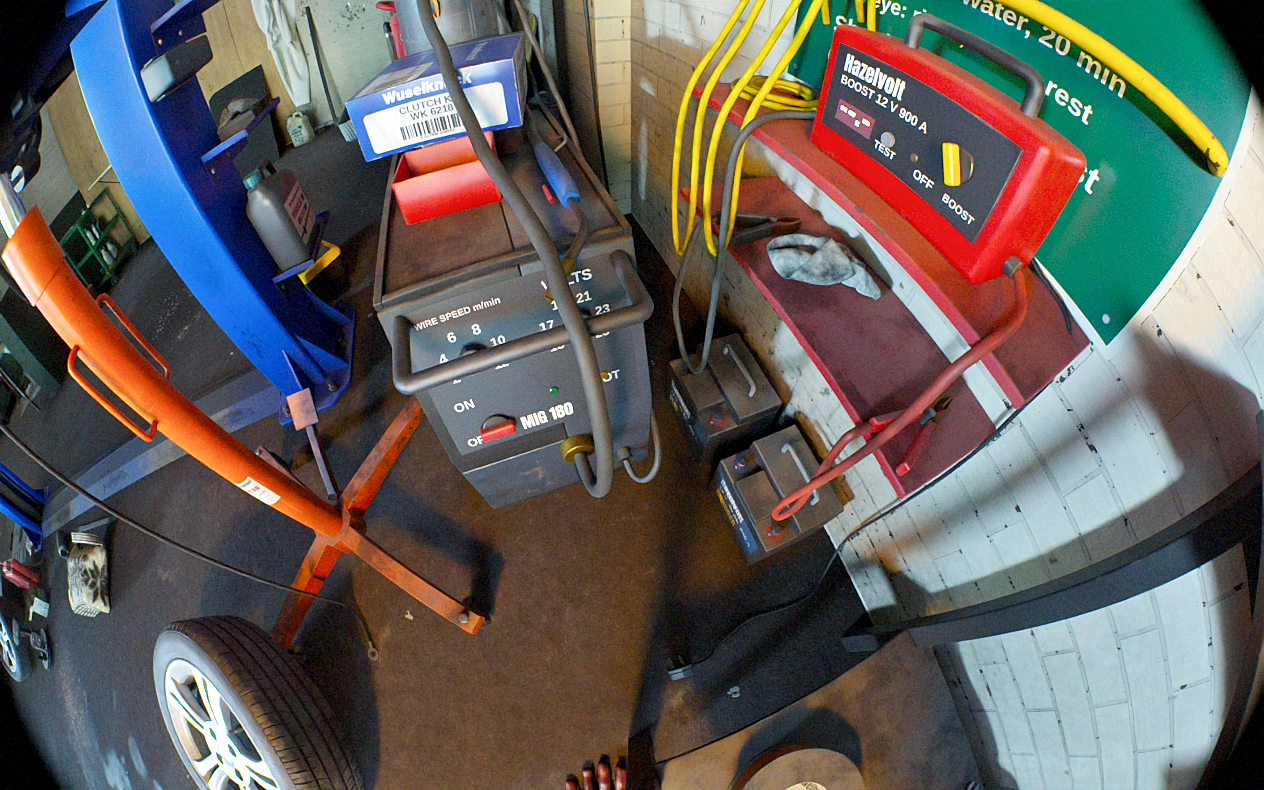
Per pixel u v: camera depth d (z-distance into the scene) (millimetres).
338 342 1168
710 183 529
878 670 518
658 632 806
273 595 780
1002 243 233
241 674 415
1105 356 242
